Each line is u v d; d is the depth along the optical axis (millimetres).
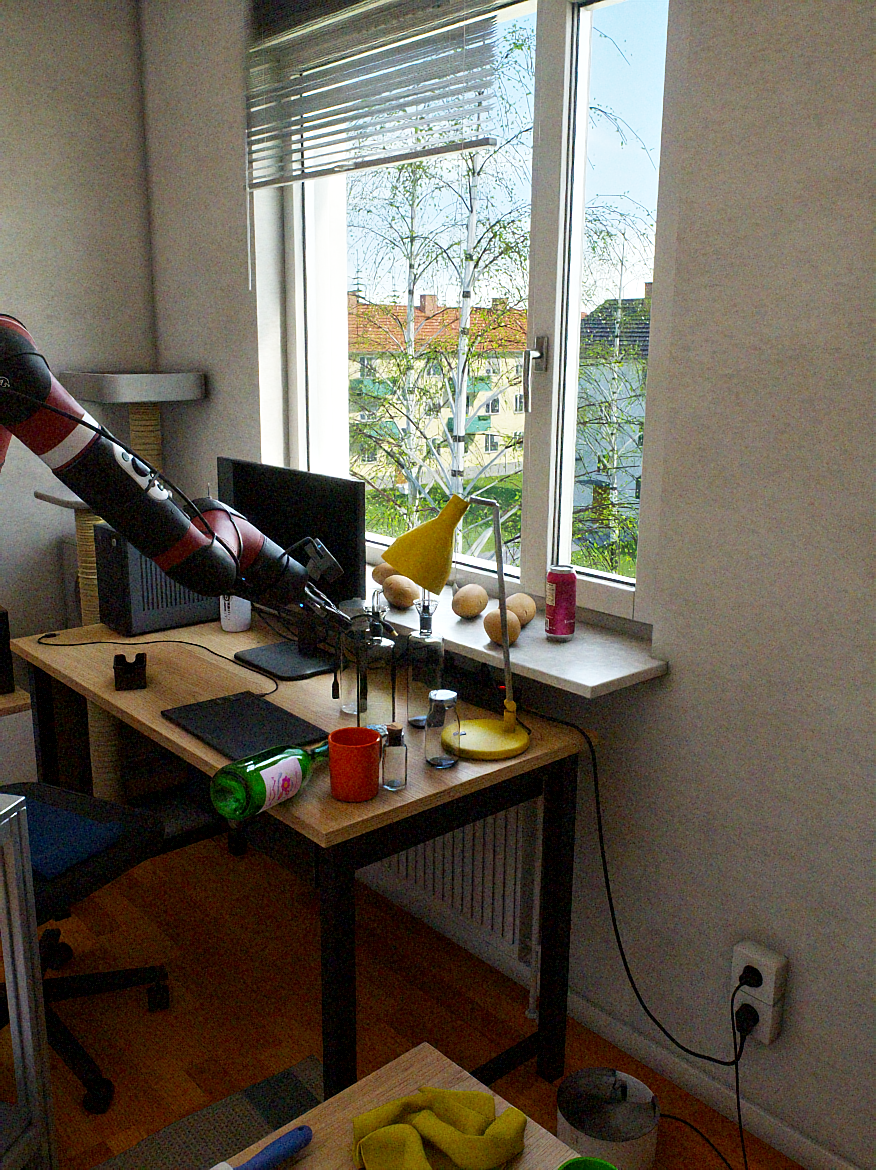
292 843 1625
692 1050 2011
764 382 1682
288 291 2808
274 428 2878
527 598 2124
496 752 1759
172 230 3052
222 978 2365
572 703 2114
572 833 1932
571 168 2031
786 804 1769
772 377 1670
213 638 2459
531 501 2209
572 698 2112
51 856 1914
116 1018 2224
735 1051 1751
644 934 2060
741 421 1724
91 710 2820
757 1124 1903
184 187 2964
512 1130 1302
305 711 1987
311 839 1532
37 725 2465
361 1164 1282
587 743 1878
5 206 2871
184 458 3207
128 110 3045
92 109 2977
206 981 2353
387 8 2167
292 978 2367
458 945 2502
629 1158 1777
